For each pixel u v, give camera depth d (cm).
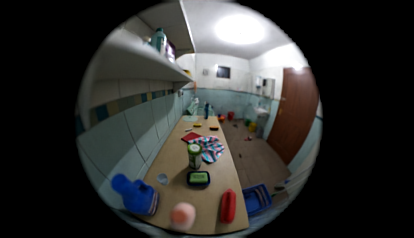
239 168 117.4
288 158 89.7
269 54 121.0
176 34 32.0
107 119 15.1
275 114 148.0
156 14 11.2
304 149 54.3
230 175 34.9
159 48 21.2
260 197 55.4
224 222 12.0
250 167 114.9
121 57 6.2
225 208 17.4
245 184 86.6
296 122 82.6
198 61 260.6
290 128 98.7
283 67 92.1
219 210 18.6
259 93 206.3
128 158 23.4
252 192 70.5
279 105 132.3
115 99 17.9
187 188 29.0
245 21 52.4
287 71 85.0
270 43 82.1
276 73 121.4
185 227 6.7
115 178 10.1
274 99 148.1
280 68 102.5
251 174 100.8
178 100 96.5
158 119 51.6
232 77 276.9
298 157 63.9
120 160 19.0
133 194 11.1
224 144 59.7
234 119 331.3
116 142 18.6
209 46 184.6
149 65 14.3
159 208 17.8
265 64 153.2
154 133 46.7
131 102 26.2
